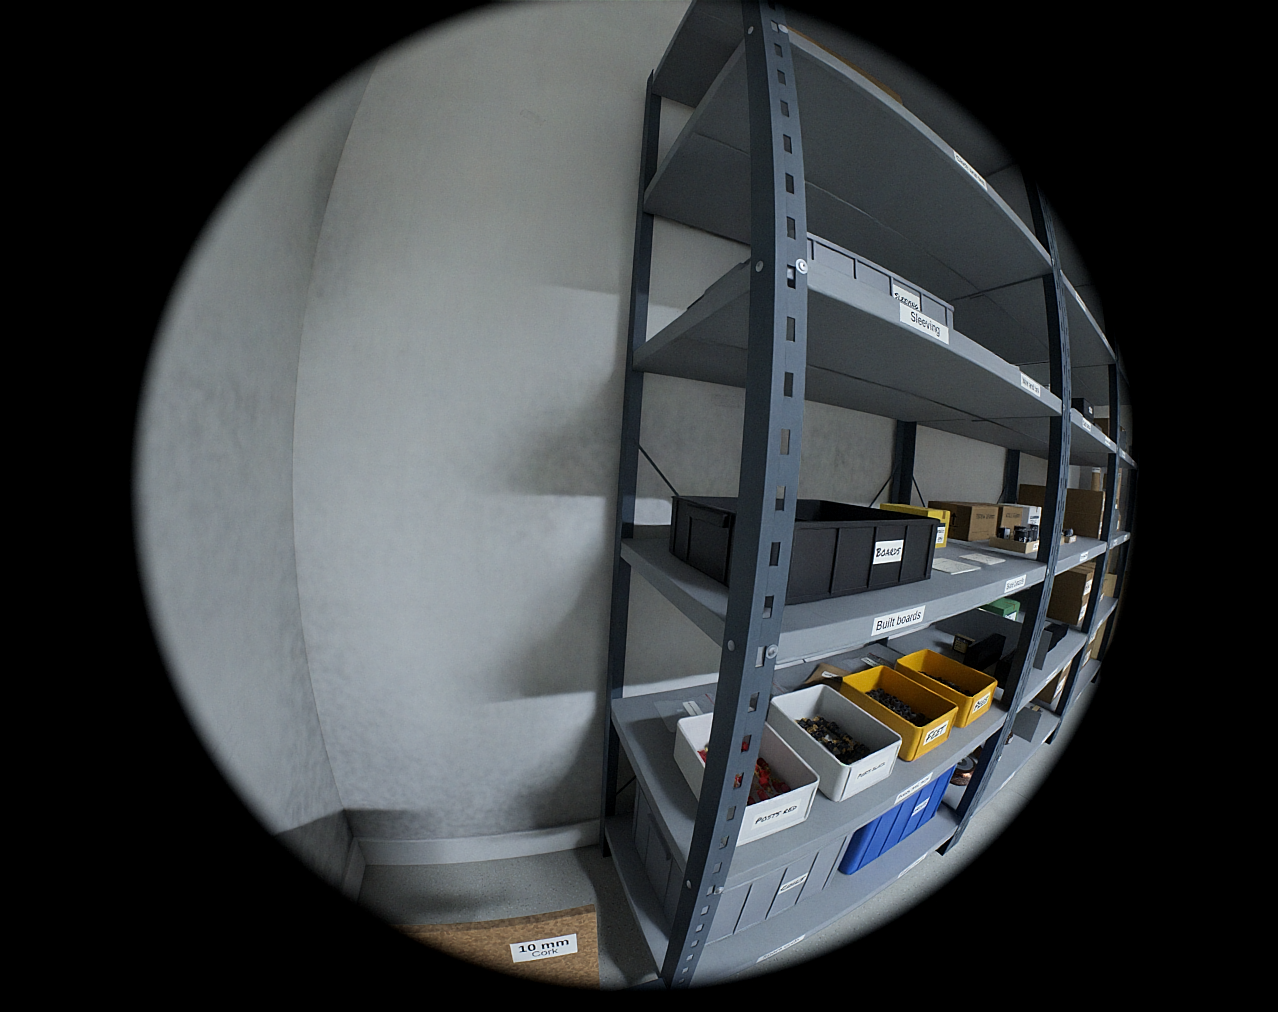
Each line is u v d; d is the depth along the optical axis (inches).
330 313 21.25
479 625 26.50
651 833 24.27
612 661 28.27
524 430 26.45
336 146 18.70
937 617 17.03
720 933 18.38
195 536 12.35
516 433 26.29
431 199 22.53
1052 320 23.20
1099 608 44.52
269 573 18.61
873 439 38.30
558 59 23.79
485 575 26.39
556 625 28.46
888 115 14.17
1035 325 32.34
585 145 25.61
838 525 16.39
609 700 28.74
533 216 25.06
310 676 22.48
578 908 9.62
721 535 18.79
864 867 23.38
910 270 29.30
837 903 20.42
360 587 23.49
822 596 16.55
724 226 27.84
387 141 20.72
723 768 13.07
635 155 27.01
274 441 19.05
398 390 23.38
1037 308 28.78
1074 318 27.74
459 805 26.82
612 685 28.26
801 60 12.27
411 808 25.42
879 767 19.44
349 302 21.61
